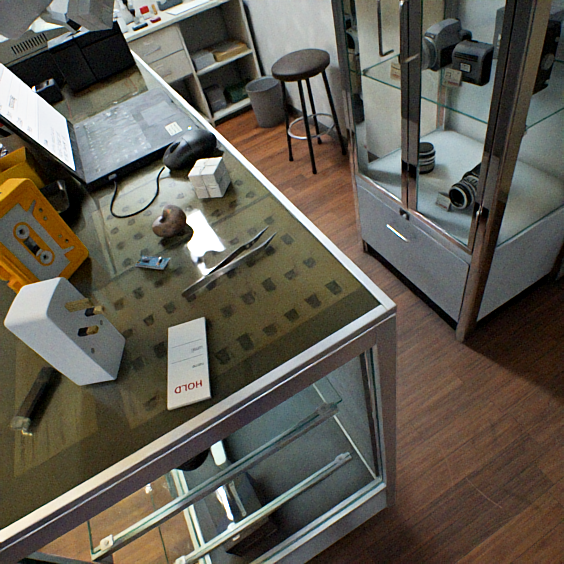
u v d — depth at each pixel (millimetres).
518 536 912
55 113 783
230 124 2835
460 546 929
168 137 673
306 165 2226
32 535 305
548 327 1246
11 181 432
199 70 2603
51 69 1151
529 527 918
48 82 1081
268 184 530
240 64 2997
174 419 330
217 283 428
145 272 471
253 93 2468
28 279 443
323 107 2271
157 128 713
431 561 924
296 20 2042
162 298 433
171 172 625
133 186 625
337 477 834
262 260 436
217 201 536
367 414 559
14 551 307
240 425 351
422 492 1028
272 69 1865
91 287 477
